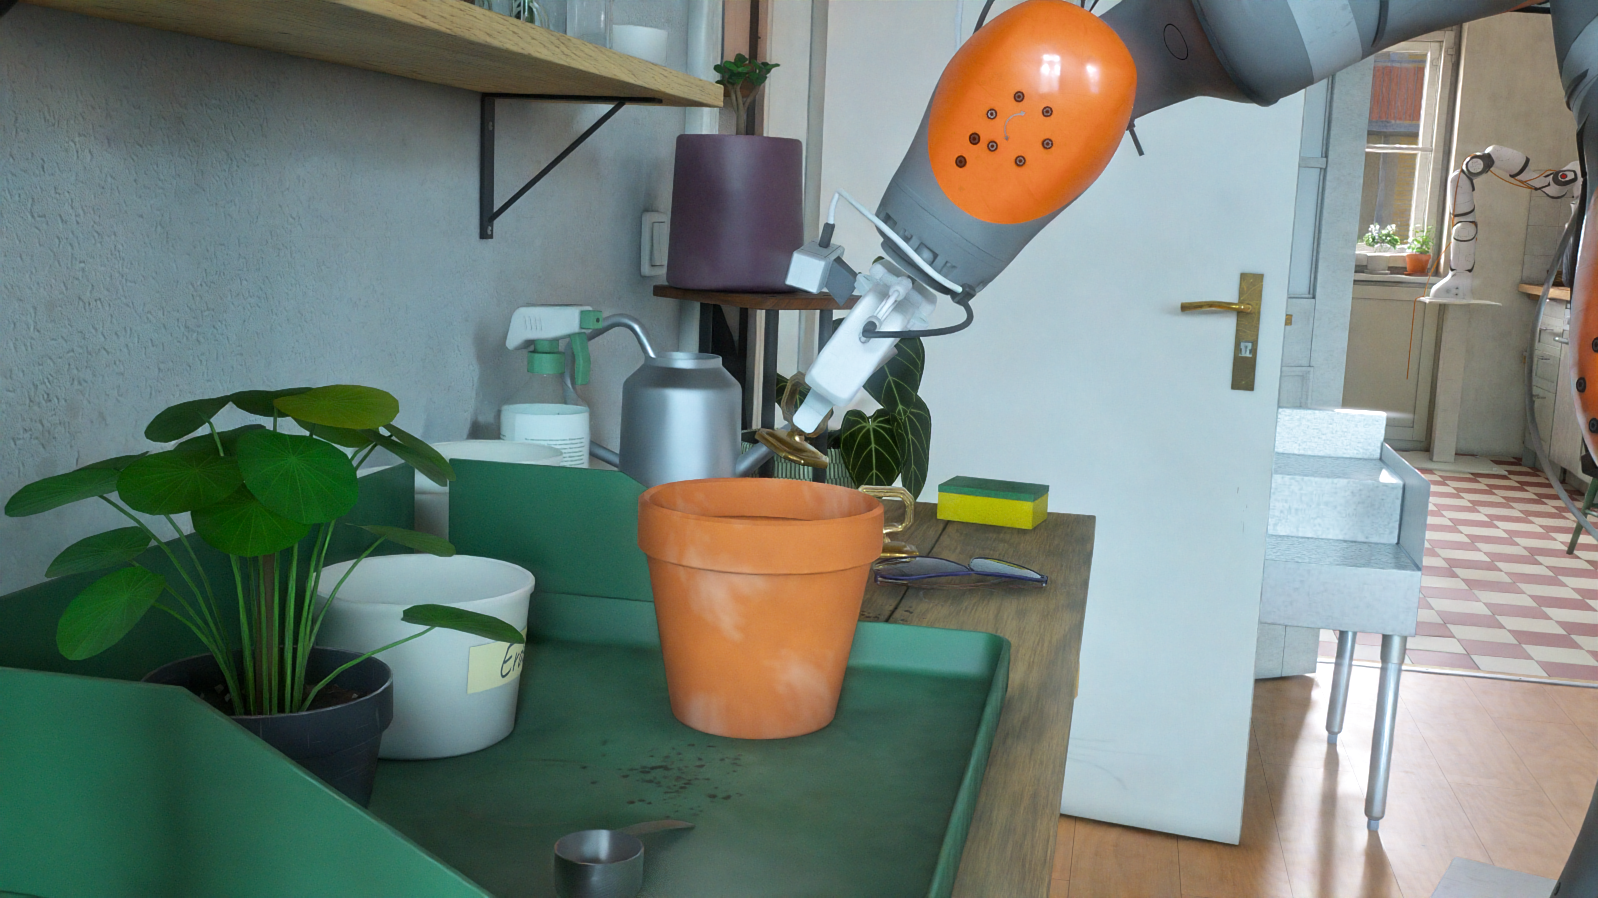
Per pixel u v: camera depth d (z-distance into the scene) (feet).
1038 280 9.804
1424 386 27.617
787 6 10.246
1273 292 9.301
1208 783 9.814
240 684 2.299
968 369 10.041
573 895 2.155
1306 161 12.754
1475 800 10.803
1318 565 9.913
